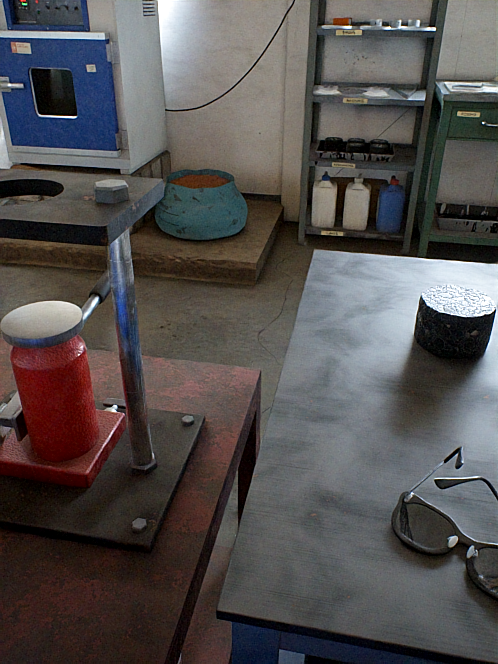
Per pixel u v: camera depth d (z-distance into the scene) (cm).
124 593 65.2
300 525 51.3
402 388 69.6
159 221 305.5
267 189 361.6
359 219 315.1
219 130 349.3
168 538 71.9
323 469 57.4
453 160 331.5
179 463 81.3
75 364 72.1
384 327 82.7
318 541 49.8
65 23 270.4
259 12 313.5
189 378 102.4
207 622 114.8
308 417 64.6
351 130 334.3
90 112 280.3
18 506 74.2
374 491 54.9
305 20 304.0
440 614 43.9
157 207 305.7
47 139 291.6
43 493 76.2
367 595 45.3
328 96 285.4
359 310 87.2
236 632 46.7
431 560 48.2
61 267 296.6
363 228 317.9
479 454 59.5
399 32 265.0
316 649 45.7
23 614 62.9
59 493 76.2
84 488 77.0
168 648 59.7
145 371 104.2
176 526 73.5
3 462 77.4
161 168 342.4
